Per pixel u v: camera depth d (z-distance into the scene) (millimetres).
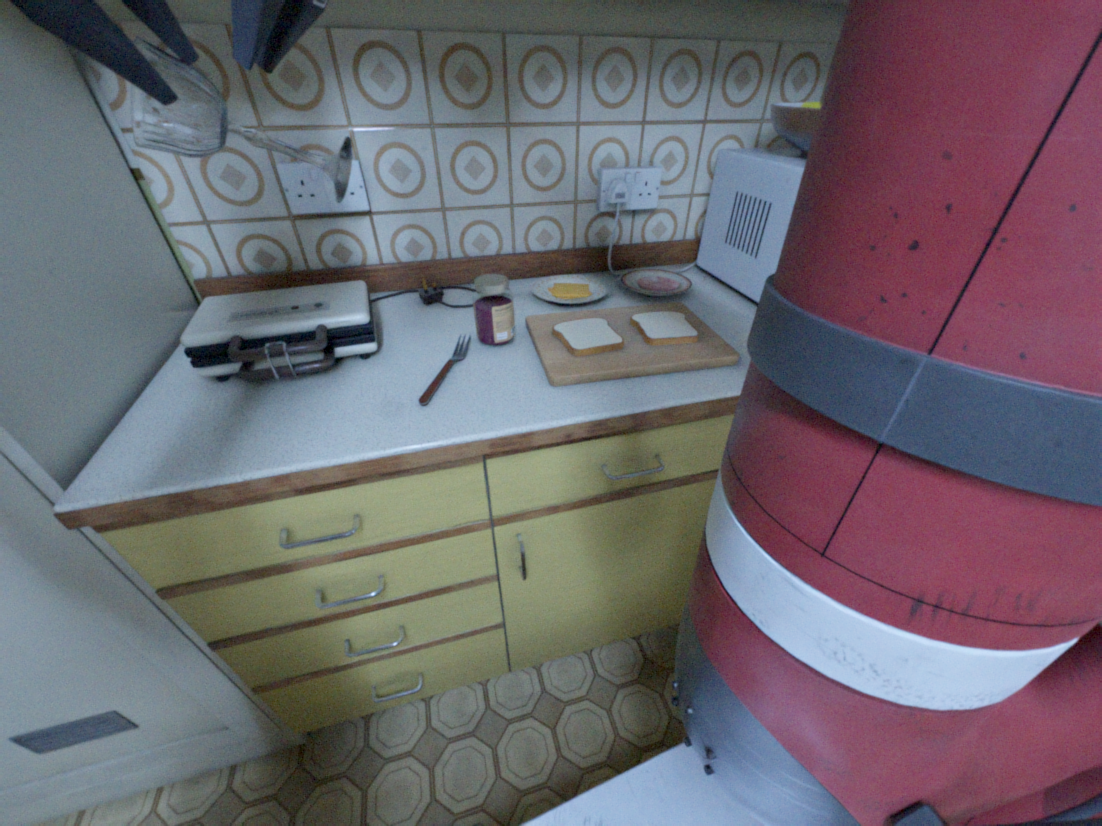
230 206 870
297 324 706
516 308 965
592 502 813
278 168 832
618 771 1059
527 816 993
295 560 699
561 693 1191
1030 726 185
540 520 805
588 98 928
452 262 1033
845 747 148
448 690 1095
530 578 906
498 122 910
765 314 125
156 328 787
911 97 81
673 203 1111
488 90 874
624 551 943
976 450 85
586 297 974
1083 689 192
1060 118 66
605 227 1100
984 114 72
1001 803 196
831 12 964
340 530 685
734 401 726
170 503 550
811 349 105
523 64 865
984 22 70
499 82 871
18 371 517
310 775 1048
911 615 110
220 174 837
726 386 729
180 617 729
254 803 1007
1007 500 89
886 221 88
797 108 799
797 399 111
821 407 105
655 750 1092
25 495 538
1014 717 183
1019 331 77
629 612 1116
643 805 445
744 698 167
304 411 665
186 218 862
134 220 777
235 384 721
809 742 154
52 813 969
